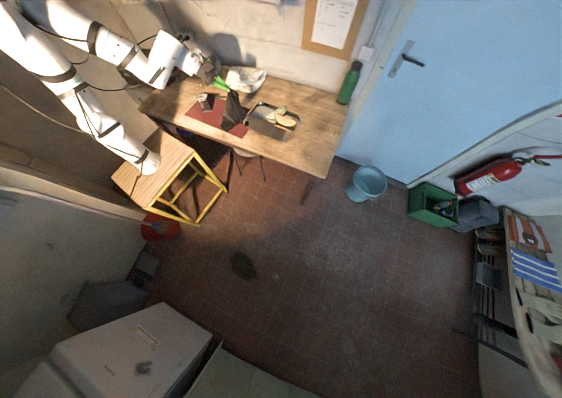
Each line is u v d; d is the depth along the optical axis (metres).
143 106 1.128
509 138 0.733
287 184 1.686
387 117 1.109
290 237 1.496
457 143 0.979
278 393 0.886
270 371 1.122
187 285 1.366
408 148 1.245
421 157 1.252
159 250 1.477
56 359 0.509
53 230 0.737
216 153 1.848
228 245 1.484
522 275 0.883
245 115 0.972
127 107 1.569
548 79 0.536
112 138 0.591
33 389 0.478
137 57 0.485
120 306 1.032
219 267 1.417
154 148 0.980
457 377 1.010
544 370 0.725
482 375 0.997
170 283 1.372
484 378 0.985
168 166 0.928
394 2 0.549
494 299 1.102
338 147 1.600
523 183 0.887
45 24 0.329
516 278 0.883
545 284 0.858
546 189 0.849
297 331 1.225
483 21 0.486
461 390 0.981
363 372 1.086
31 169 0.639
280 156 0.925
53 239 0.747
